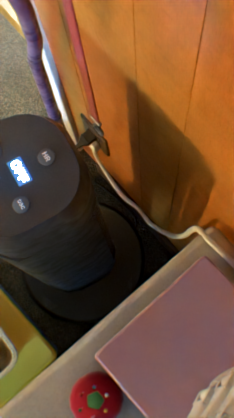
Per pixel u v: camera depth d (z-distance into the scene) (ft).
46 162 2.761
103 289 5.591
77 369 3.209
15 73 6.062
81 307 5.580
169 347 2.827
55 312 5.590
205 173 2.971
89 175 2.857
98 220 3.652
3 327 4.842
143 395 2.790
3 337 4.508
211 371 2.808
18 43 6.118
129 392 2.792
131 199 5.586
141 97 2.952
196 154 2.867
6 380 4.771
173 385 2.798
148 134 3.363
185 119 2.627
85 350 3.226
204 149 2.708
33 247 2.952
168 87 2.512
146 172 4.175
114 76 3.089
